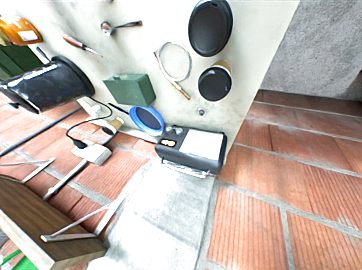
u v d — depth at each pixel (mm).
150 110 448
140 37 289
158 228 372
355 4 588
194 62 284
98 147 574
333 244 344
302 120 722
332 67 776
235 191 457
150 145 637
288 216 395
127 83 339
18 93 355
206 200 421
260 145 604
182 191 446
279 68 883
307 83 885
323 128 667
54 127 783
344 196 428
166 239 353
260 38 211
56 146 665
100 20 296
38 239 242
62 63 438
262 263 325
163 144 405
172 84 338
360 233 359
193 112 406
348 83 802
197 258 328
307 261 323
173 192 445
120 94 390
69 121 822
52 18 345
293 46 773
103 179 517
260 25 199
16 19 365
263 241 356
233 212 410
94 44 355
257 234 367
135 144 647
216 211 414
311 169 504
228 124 385
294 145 594
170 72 327
